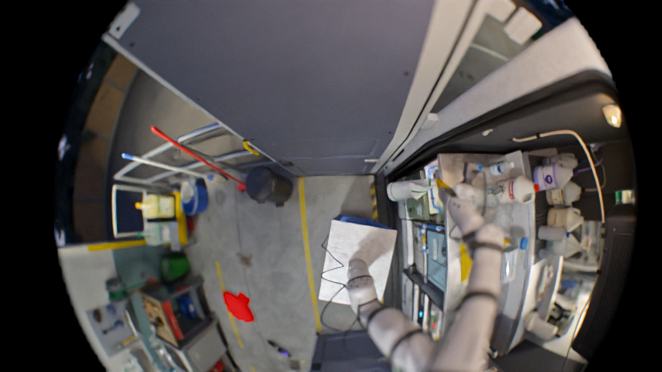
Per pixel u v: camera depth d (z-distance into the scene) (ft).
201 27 0.469
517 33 0.434
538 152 2.530
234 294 5.680
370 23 0.710
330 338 5.122
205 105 1.304
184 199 4.971
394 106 1.704
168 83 0.811
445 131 2.075
